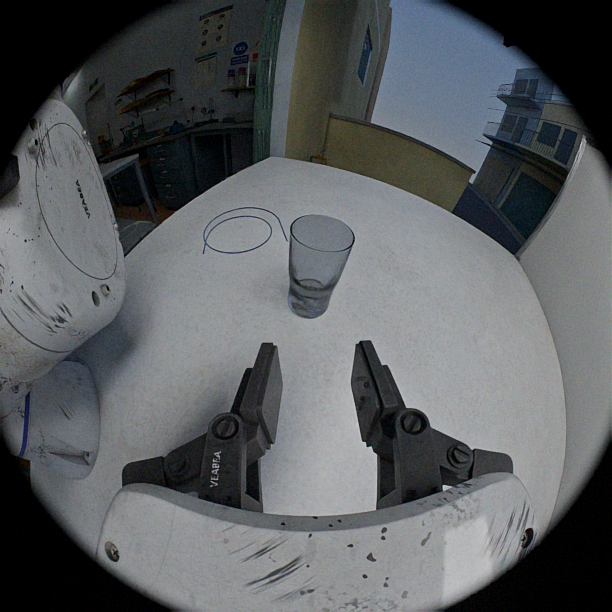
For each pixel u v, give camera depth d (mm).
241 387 72
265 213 388
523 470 111
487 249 509
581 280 192
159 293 243
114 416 135
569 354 219
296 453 161
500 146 4619
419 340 254
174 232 327
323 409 190
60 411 69
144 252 288
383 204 504
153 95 785
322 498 134
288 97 608
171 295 245
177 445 142
